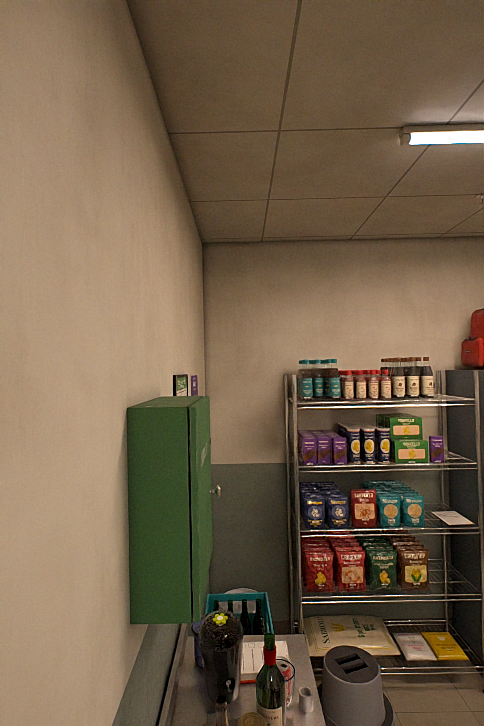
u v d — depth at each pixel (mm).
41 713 487
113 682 749
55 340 545
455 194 2063
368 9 983
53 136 553
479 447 2277
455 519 2404
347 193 2021
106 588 722
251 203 2117
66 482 569
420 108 1366
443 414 2738
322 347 2751
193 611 865
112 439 773
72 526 585
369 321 2752
